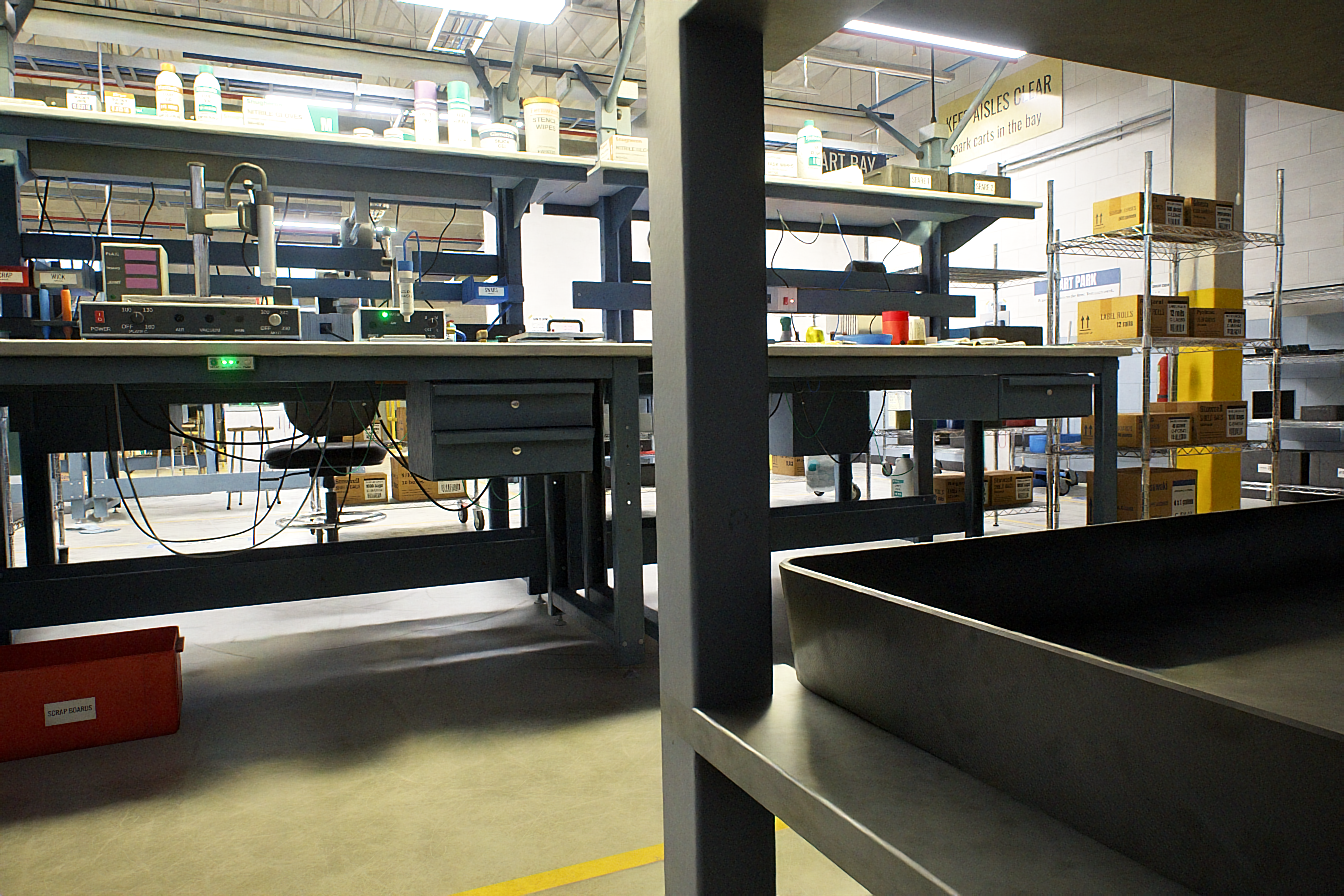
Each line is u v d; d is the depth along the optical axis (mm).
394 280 2316
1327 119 5580
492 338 2957
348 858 1507
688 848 244
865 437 4237
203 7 7323
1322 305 5652
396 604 3425
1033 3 249
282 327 2074
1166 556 323
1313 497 5746
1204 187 3890
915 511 3697
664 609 252
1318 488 5261
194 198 2283
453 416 2234
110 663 2035
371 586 2824
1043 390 3017
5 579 2676
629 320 3233
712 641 237
